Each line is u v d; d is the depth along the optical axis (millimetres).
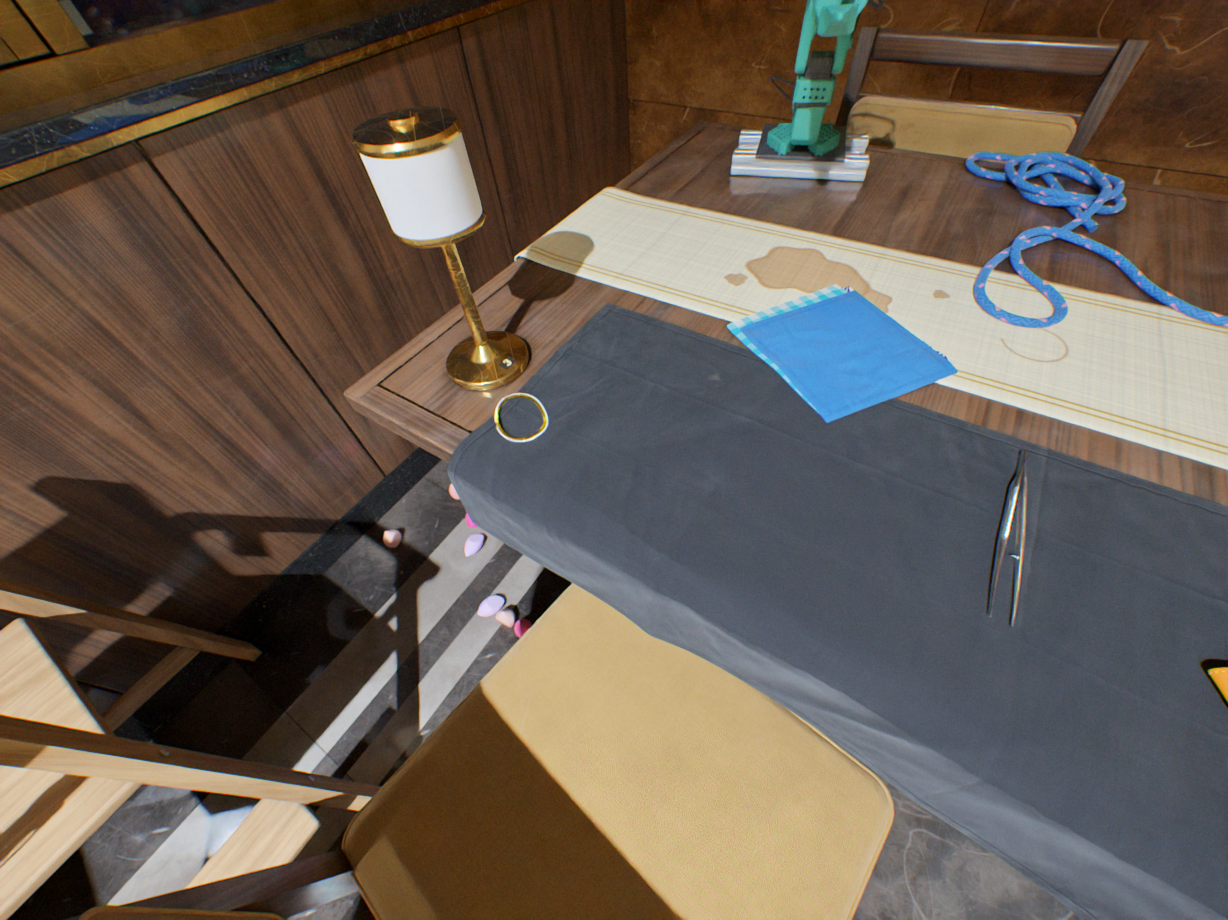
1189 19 886
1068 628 340
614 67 1421
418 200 380
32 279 642
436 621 1148
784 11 1184
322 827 915
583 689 589
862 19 1119
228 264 822
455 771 547
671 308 603
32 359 670
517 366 537
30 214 619
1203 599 344
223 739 1021
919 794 365
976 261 620
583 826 506
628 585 413
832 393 488
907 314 563
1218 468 411
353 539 1285
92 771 501
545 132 1295
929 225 681
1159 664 322
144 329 758
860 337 537
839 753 540
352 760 980
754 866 479
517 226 1343
